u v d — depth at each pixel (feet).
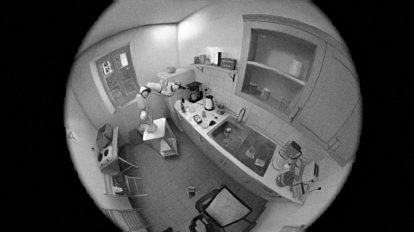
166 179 3.716
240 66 1.854
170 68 4.042
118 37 1.404
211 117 4.056
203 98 5.389
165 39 3.856
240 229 1.340
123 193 1.229
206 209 1.920
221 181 3.986
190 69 4.836
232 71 2.517
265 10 0.926
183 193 3.225
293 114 1.370
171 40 4.199
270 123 2.897
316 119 0.929
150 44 3.360
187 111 4.340
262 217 1.545
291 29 0.576
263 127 3.233
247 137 3.188
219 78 3.790
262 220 1.328
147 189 2.808
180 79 4.331
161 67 4.921
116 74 2.865
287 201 1.327
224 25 2.128
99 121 2.310
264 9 0.916
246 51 1.530
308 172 1.242
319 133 0.895
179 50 4.945
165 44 4.101
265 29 0.943
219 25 2.239
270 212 1.529
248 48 1.466
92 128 1.623
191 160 4.989
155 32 3.038
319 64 0.519
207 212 1.806
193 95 4.748
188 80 4.762
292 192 1.156
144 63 3.824
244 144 2.956
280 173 1.875
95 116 1.949
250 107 3.322
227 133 3.686
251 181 2.511
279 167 1.923
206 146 3.987
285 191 1.300
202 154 5.392
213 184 3.834
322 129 0.816
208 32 2.747
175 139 5.681
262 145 2.882
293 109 1.335
